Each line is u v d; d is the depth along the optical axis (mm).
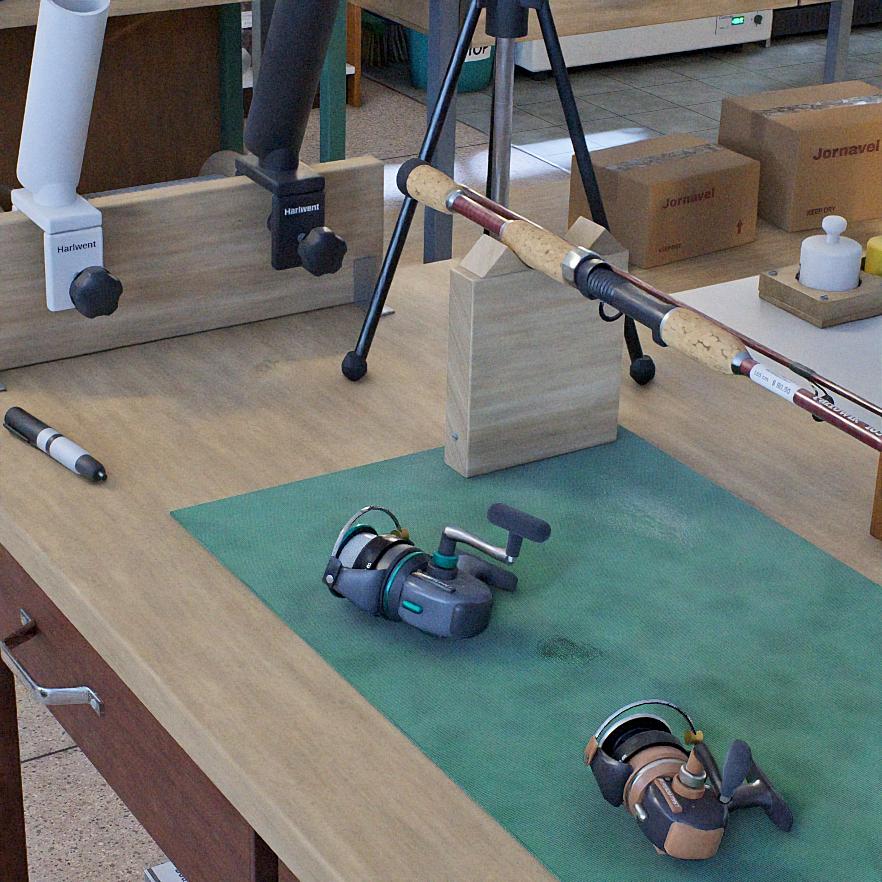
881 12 6265
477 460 1437
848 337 1866
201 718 1159
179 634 1242
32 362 1605
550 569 1322
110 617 1259
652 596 1294
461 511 1393
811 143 3899
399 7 3343
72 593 1292
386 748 1137
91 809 2541
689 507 1408
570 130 1552
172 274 1642
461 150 5070
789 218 3952
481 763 1121
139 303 1636
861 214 4027
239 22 3299
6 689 1692
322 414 1538
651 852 1052
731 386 1606
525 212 4031
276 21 1557
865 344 1852
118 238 1605
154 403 1549
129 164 3316
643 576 1317
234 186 1643
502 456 1448
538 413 1451
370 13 5865
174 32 3271
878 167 4002
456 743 1138
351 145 5084
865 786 1110
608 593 1296
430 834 1066
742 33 5906
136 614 1263
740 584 1311
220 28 3305
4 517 1382
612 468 1460
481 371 1409
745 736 1152
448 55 3202
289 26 1549
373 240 1732
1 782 1724
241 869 1170
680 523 1385
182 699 1177
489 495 1416
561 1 3259
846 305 1887
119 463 1454
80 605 1283
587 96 5530
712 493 1428
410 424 1526
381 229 1732
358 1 3453
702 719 1166
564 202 4093
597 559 1336
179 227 1629
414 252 3806
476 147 5096
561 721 1161
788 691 1196
